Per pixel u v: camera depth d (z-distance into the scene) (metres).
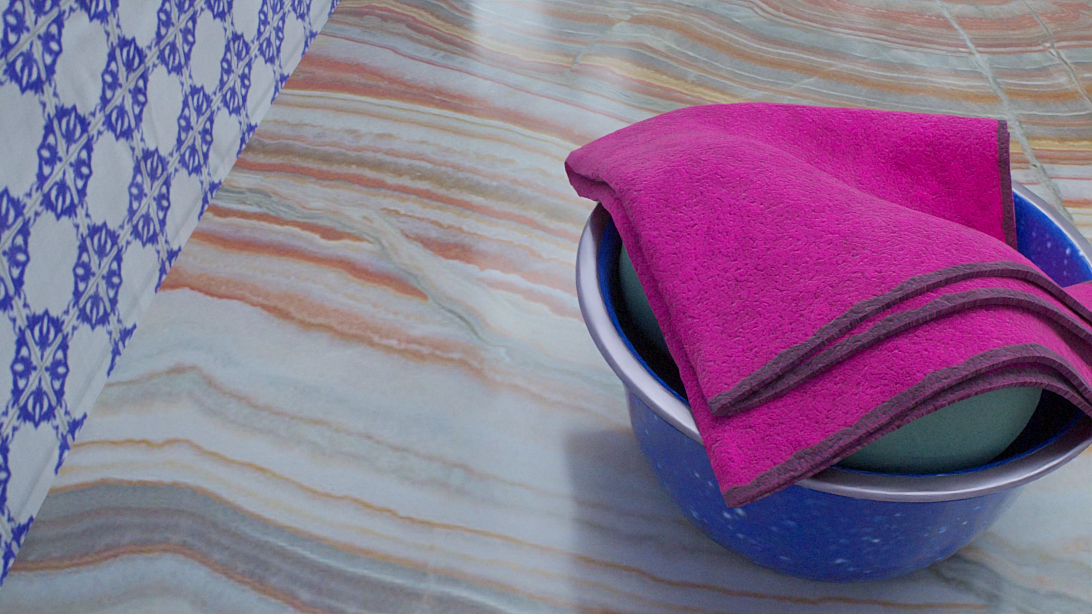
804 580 0.315
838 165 0.354
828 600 0.310
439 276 0.418
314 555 0.319
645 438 0.314
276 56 0.512
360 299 0.407
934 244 0.257
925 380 0.239
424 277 0.417
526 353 0.387
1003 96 0.538
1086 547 0.322
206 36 0.428
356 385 0.373
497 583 0.314
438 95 0.520
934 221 0.268
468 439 0.356
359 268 0.421
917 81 0.544
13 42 0.287
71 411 0.346
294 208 0.450
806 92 0.530
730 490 0.251
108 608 0.299
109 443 0.348
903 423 0.241
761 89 0.531
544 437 0.357
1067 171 0.486
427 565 0.318
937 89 0.539
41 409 0.325
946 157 0.350
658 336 0.308
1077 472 0.346
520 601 0.309
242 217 0.445
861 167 0.355
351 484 0.340
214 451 0.348
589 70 0.540
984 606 0.307
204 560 0.315
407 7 0.594
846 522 0.275
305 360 0.382
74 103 0.329
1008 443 0.264
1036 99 0.538
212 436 0.353
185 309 0.401
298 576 0.313
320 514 0.330
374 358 0.383
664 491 0.325
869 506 0.268
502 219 0.446
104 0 0.339
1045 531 0.328
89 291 0.353
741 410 0.258
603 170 0.310
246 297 0.406
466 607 0.307
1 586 0.301
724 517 0.297
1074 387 0.249
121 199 0.371
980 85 0.545
